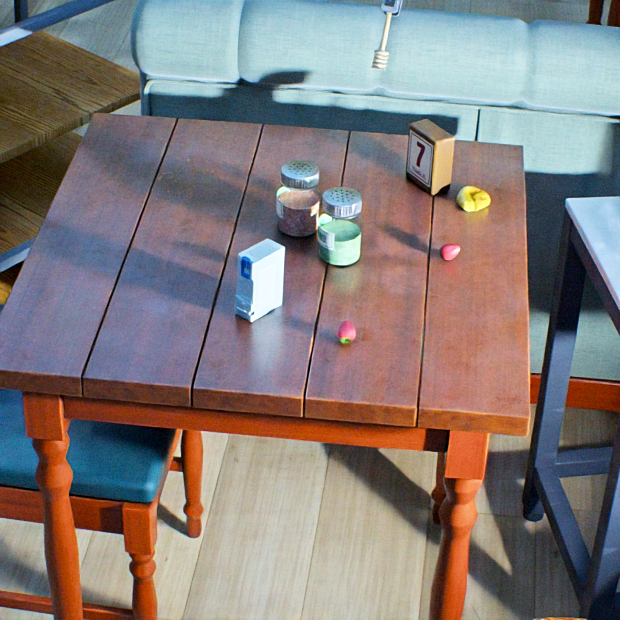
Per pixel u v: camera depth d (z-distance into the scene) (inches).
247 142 95.90
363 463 116.53
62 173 130.69
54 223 87.40
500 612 104.00
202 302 81.42
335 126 104.22
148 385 75.59
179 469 105.79
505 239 87.62
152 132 96.61
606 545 93.45
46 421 79.92
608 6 190.01
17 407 91.72
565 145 102.87
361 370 77.04
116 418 79.92
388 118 103.20
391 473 115.68
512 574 107.11
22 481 87.59
